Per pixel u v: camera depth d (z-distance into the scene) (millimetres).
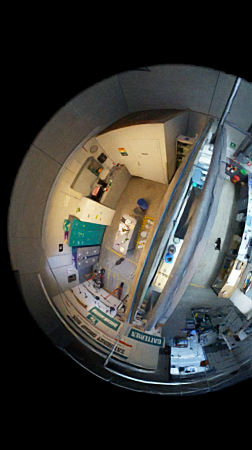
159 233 798
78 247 1864
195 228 627
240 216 3027
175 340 2714
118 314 1967
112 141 1266
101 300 2044
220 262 3207
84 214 1742
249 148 1309
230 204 3353
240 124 706
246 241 2363
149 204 3334
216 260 3213
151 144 1470
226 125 1046
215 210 924
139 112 938
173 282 602
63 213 1209
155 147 1563
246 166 2274
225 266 3008
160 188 3376
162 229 800
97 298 2011
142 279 770
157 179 3205
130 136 1181
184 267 617
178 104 696
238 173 2921
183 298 3107
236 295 2031
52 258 777
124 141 1333
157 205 3332
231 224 3112
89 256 2475
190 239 624
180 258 622
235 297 2014
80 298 1454
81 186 1440
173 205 813
